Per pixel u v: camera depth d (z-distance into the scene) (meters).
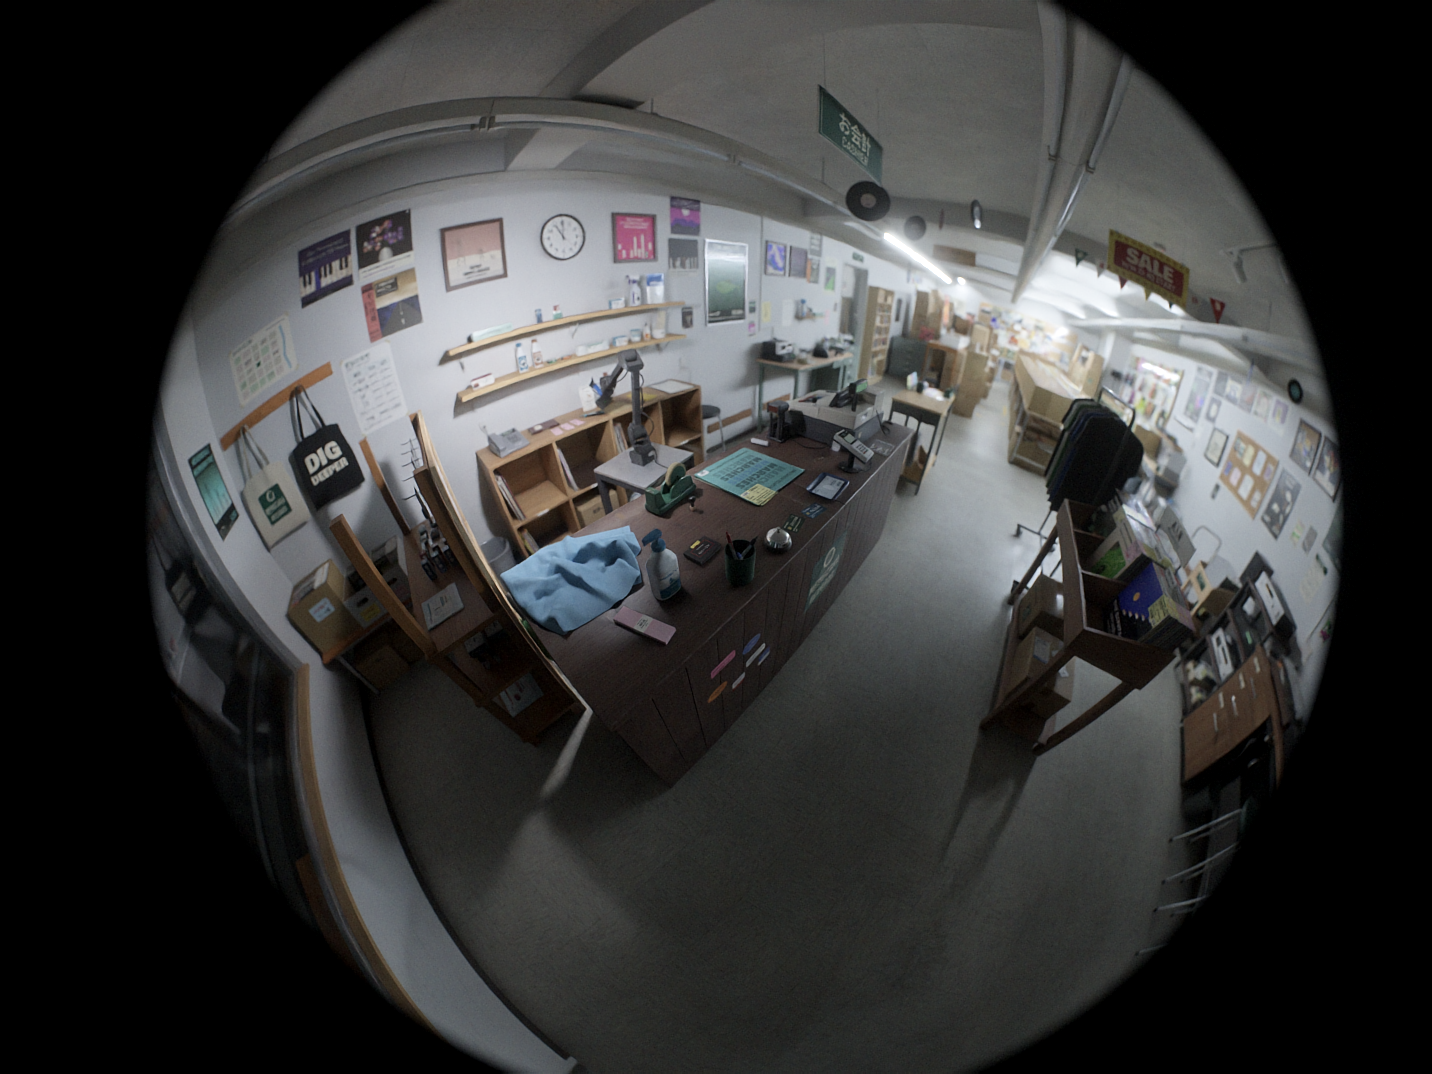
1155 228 0.555
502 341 1.535
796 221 2.880
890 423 1.839
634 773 1.181
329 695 0.765
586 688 0.640
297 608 0.710
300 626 0.724
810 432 1.607
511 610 0.927
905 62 0.448
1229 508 1.029
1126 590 0.826
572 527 2.216
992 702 1.370
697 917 0.712
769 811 1.078
